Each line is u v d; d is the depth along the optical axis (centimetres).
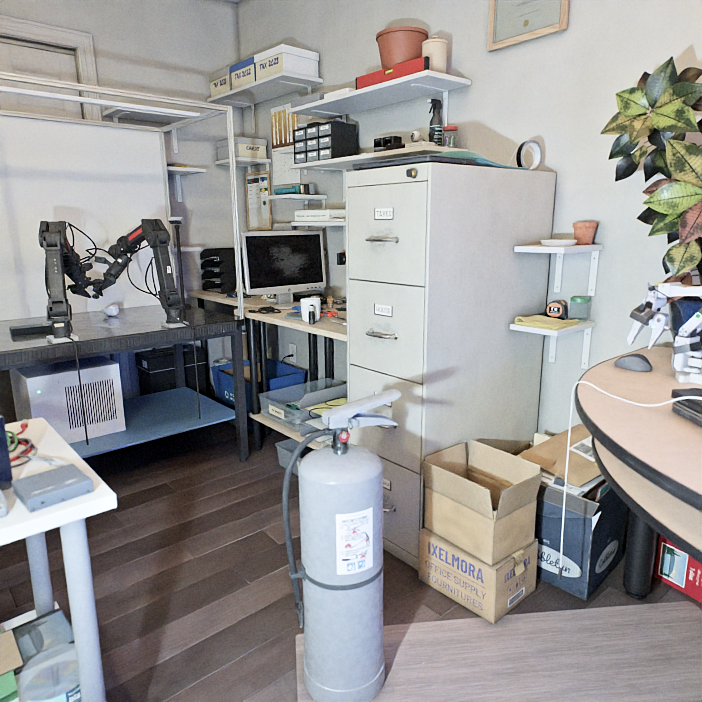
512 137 212.6
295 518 222.5
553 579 180.4
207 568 191.5
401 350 178.2
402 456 185.7
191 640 159.0
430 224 161.6
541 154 198.3
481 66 218.2
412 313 171.9
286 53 275.8
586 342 202.0
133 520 222.9
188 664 150.6
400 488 189.0
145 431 253.9
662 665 149.2
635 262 185.5
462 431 189.2
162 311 285.2
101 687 106.3
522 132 209.2
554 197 203.4
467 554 167.0
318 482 123.8
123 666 150.5
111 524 220.3
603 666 148.7
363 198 180.8
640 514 104.5
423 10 235.3
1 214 255.5
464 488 162.4
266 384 302.8
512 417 208.3
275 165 334.0
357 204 183.5
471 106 224.3
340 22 274.0
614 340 194.7
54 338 212.2
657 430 110.1
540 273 203.9
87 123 270.2
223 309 368.2
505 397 202.9
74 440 242.2
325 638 132.6
